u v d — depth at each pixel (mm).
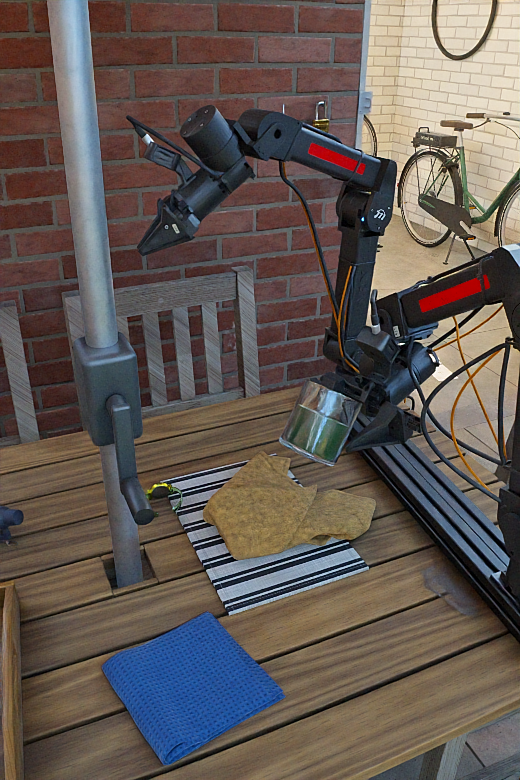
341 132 1904
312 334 2183
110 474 853
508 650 830
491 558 921
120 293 1574
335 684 786
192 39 1625
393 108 5500
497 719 1145
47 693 769
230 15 1634
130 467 782
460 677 795
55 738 718
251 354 1772
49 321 1803
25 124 1559
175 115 1696
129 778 681
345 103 1868
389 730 733
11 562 961
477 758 1458
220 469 1165
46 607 886
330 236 2045
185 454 1212
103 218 705
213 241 1896
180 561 969
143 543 1008
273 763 698
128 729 731
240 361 1786
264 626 864
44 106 1559
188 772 688
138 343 1941
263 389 2205
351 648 834
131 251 1810
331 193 1980
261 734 738
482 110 4611
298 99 1806
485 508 1082
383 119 5510
